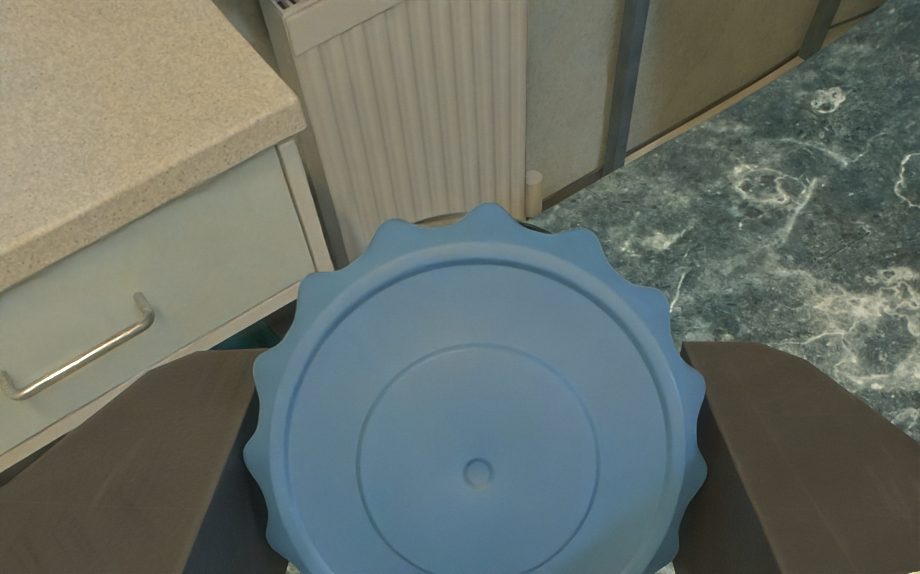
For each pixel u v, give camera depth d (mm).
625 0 1239
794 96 485
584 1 1217
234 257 695
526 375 78
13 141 586
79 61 617
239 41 621
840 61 494
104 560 68
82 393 709
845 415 84
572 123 1419
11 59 617
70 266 603
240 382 91
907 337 410
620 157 1504
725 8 1432
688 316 422
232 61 612
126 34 628
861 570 66
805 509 72
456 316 76
